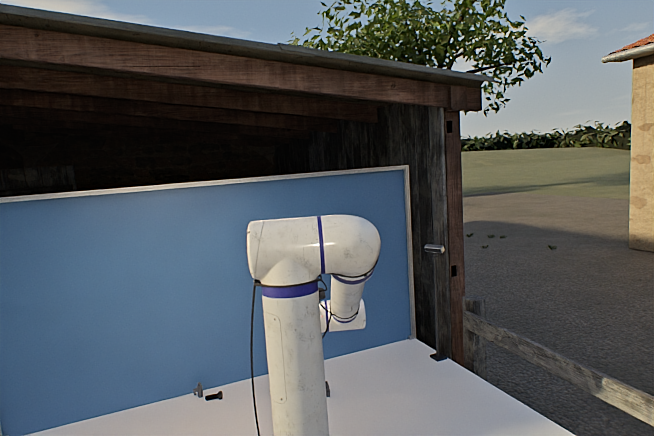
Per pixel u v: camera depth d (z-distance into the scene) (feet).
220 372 6.511
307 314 2.823
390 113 9.323
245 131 13.938
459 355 8.282
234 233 6.392
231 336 6.522
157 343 6.129
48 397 5.678
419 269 8.899
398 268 7.523
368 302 7.361
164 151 18.296
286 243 2.755
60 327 5.653
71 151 17.164
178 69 6.052
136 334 6.013
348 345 7.294
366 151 10.640
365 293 7.323
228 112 11.246
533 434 4.921
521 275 21.532
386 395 5.944
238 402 6.033
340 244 2.762
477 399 5.694
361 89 6.995
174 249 6.095
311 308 2.845
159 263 6.038
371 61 6.737
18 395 5.547
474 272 22.659
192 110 10.948
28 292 5.481
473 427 5.122
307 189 6.756
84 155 17.308
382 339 7.538
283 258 2.759
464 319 7.789
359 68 7.089
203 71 6.164
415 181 8.673
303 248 2.755
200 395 6.223
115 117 12.649
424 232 8.569
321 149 13.716
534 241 29.092
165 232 6.029
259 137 16.639
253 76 6.403
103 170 17.578
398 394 5.948
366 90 7.025
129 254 5.882
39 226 5.458
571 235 30.174
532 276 21.235
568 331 14.687
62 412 5.757
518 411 5.371
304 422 2.840
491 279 21.220
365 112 9.793
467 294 19.239
